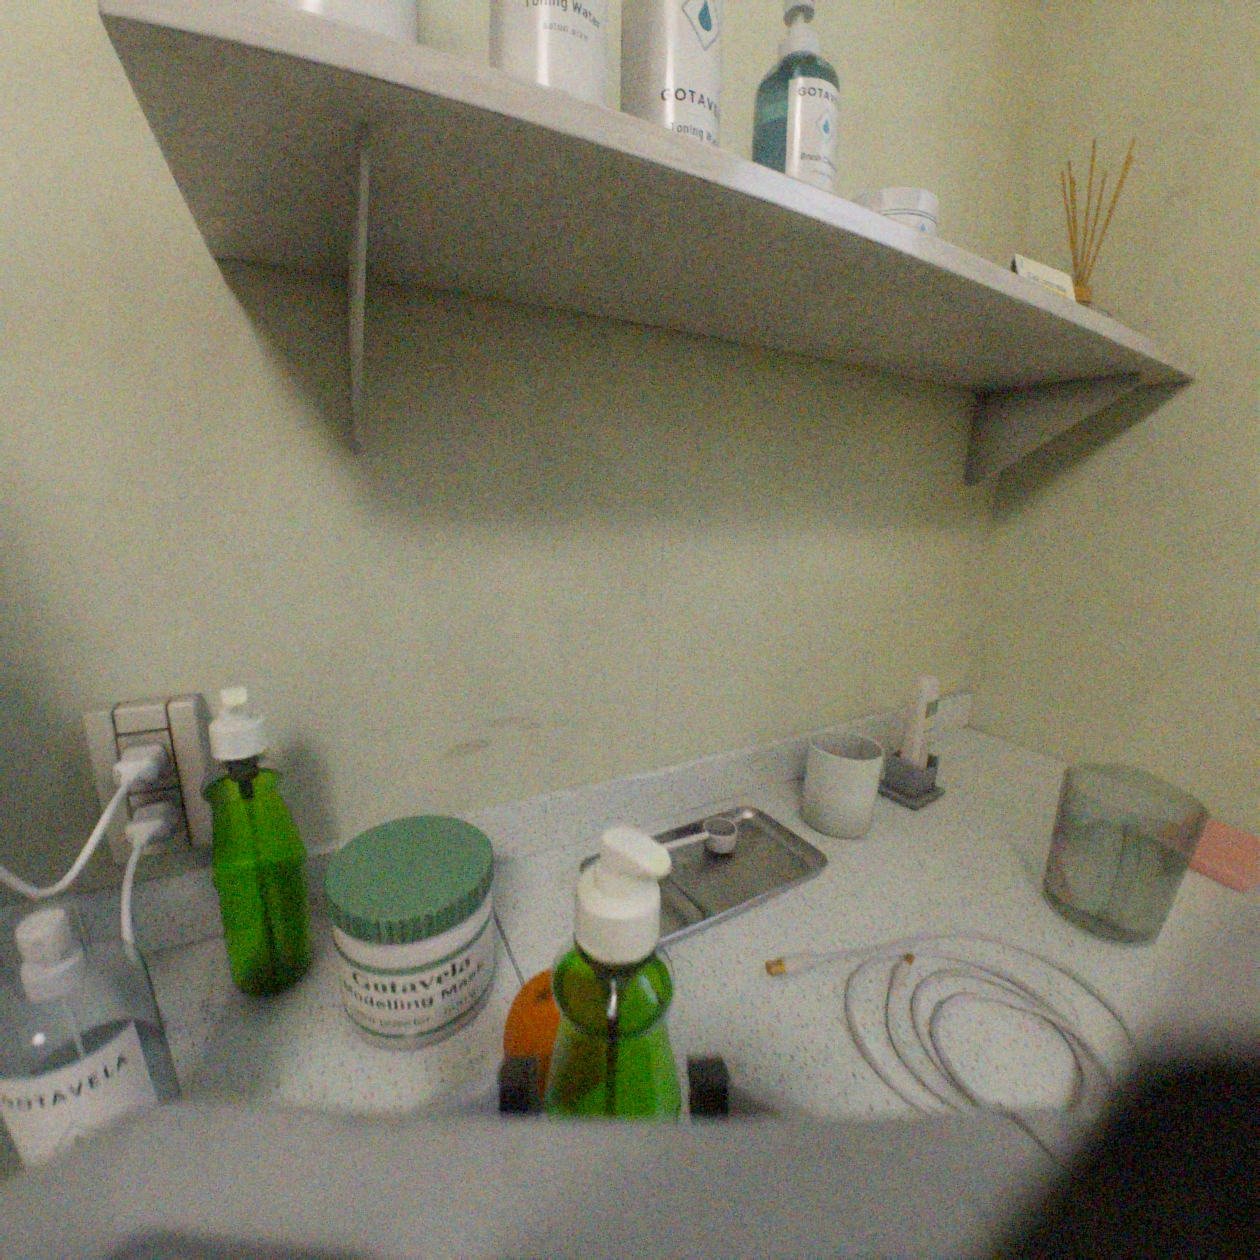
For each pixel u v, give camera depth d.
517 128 0.226
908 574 0.743
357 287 0.281
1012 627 0.797
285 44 0.182
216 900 0.416
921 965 0.406
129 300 0.337
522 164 0.253
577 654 0.536
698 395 0.539
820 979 0.396
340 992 0.379
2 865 0.361
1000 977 0.391
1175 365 0.546
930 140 0.614
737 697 0.643
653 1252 0.071
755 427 0.578
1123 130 0.609
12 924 0.357
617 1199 0.081
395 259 0.359
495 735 0.514
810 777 0.586
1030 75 0.676
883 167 0.589
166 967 0.390
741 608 0.618
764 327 0.492
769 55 0.501
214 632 0.396
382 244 0.337
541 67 0.273
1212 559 0.586
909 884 0.498
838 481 0.648
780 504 0.614
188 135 0.224
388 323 0.407
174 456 0.365
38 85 0.293
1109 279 0.648
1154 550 0.636
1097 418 0.678
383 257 0.356
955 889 0.489
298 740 0.437
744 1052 0.340
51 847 0.373
